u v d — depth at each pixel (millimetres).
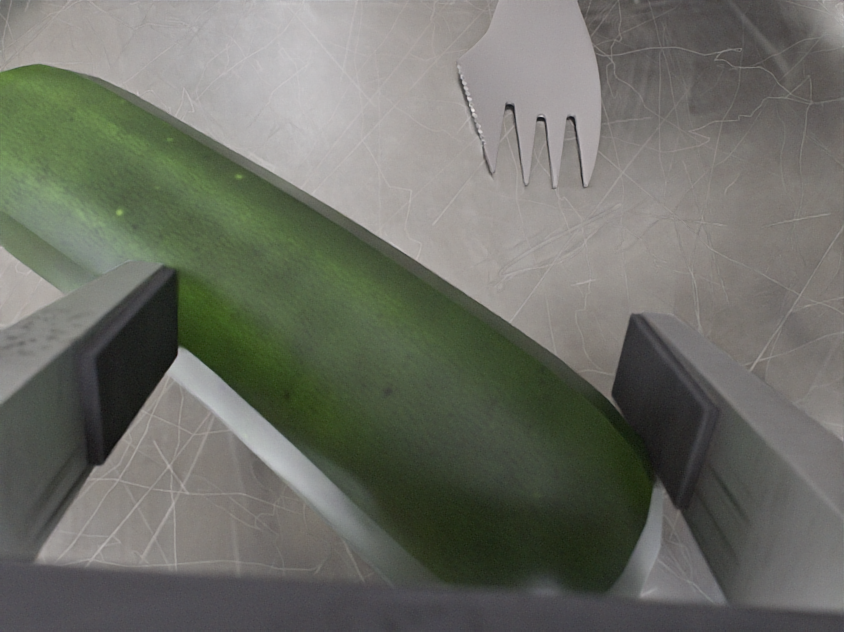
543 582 88
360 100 173
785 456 72
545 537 89
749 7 187
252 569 138
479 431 95
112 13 177
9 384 67
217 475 144
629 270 162
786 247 166
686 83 179
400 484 96
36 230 119
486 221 164
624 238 164
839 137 176
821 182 172
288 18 179
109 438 87
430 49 178
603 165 170
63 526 139
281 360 105
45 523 76
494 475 92
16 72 125
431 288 112
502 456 93
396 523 96
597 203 167
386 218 163
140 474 143
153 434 145
